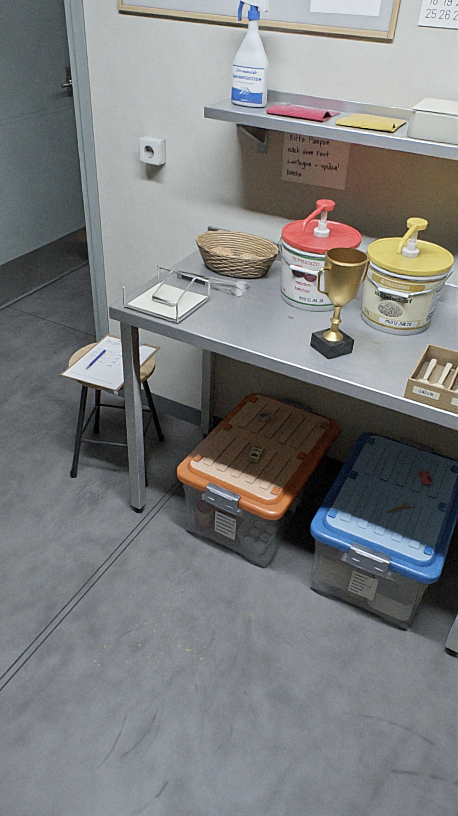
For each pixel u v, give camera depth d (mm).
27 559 2101
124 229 2379
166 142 2108
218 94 1939
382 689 1788
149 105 2070
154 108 2066
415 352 1646
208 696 1747
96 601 1979
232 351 1644
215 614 1960
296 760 1622
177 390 2684
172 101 2024
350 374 1546
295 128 1676
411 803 1556
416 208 1829
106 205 2362
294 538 2227
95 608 1959
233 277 1972
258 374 2425
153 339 2599
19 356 3111
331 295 1515
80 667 1800
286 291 1822
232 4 1784
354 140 1620
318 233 1750
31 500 2321
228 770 1596
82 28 2036
